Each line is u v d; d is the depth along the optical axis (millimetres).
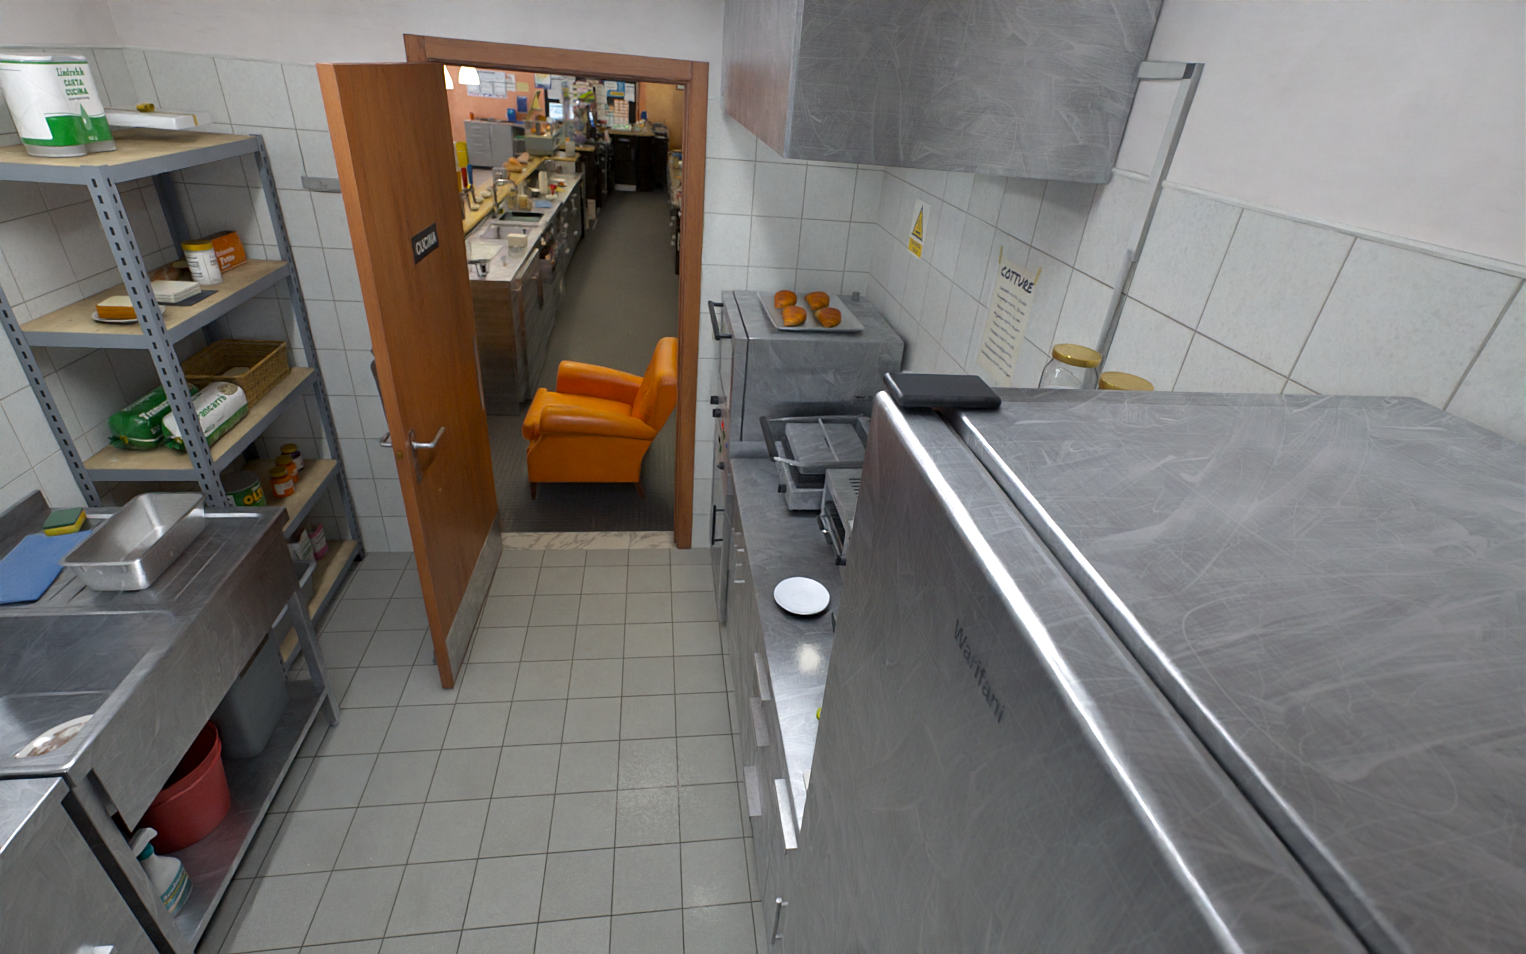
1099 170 1381
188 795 1805
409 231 2129
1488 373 761
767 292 2804
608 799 2320
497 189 6440
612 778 2389
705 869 2145
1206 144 1152
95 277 2151
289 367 2790
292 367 2792
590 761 2439
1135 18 1254
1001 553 470
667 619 3095
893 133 1293
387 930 1921
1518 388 735
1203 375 1156
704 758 2491
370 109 1842
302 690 2347
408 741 2442
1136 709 359
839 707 824
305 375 2739
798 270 2936
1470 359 778
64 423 1990
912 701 591
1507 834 308
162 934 1592
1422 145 829
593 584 3254
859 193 2815
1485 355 764
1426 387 821
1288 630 418
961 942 494
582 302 6823
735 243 2844
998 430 628
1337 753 339
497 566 3304
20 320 1898
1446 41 804
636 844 2194
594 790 2344
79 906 1360
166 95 2334
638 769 2429
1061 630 407
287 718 2248
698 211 2751
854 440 2372
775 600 1896
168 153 1955
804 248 2894
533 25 2383
